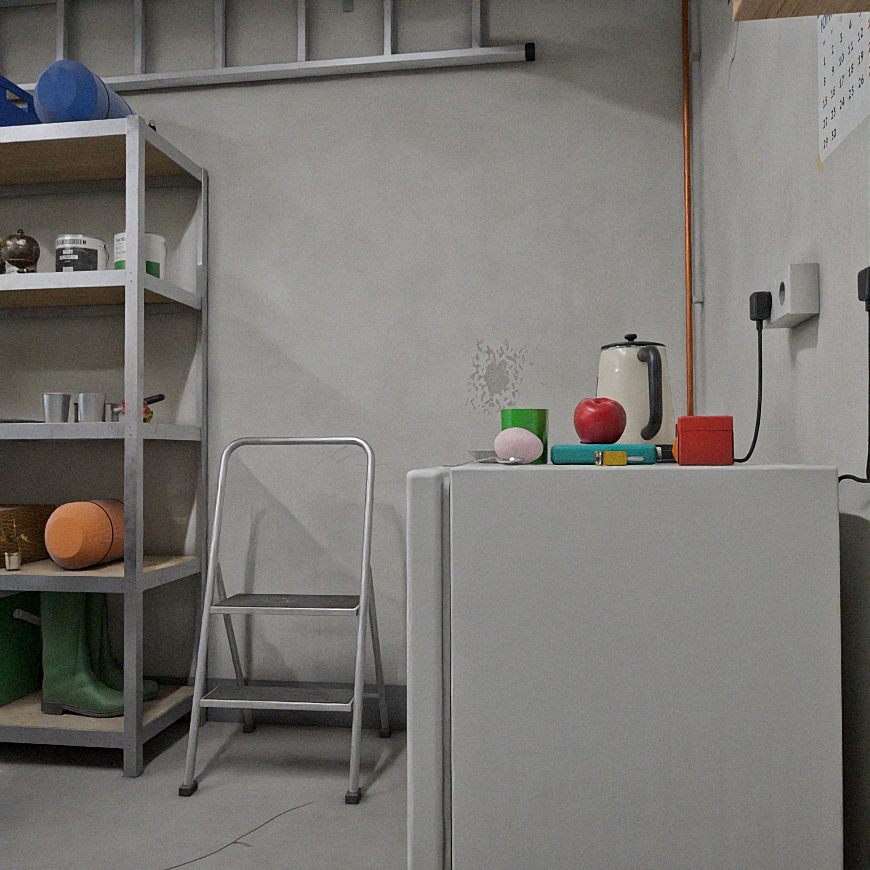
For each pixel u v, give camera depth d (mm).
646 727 1098
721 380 2074
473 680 1134
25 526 2476
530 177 2544
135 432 2214
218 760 2315
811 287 1302
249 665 2641
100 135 2254
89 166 2589
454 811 1134
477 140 2571
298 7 2608
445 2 2596
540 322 2529
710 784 1085
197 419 2662
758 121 1676
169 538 2691
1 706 2429
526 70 2553
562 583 1119
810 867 1064
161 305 2679
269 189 2668
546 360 2524
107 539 2356
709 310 2226
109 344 2738
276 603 2238
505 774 1124
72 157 2509
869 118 1087
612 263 2501
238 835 1858
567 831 1110
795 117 1420
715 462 1150
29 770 2243
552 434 2516
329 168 2639
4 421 2437
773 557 1079
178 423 2695
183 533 2684
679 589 1096
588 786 1108
